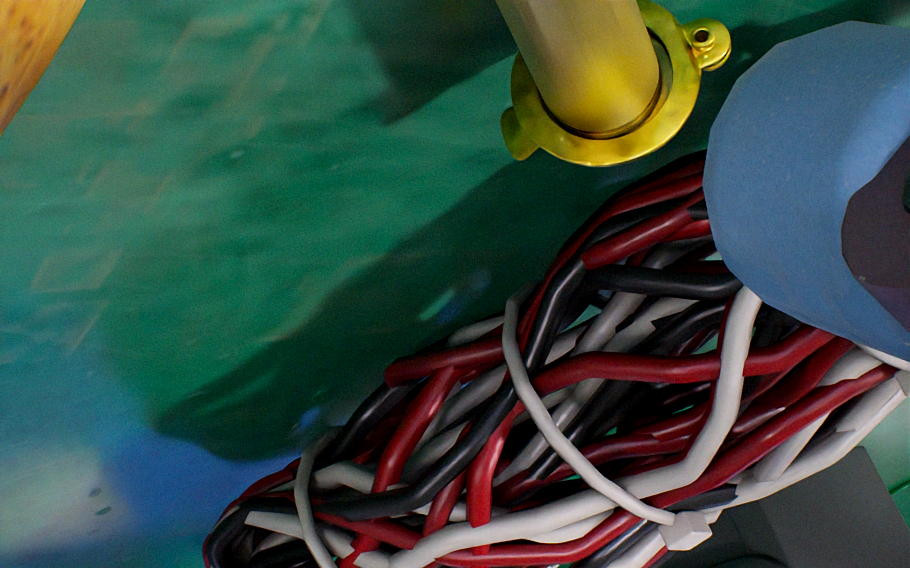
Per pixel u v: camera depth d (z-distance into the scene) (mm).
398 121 275
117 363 302
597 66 244
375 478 314
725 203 146
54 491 330
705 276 289
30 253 267
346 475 321
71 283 277
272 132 265
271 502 331
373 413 331
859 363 295
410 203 296
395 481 313
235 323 306
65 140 248
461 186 298
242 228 283
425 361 317
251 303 303
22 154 247
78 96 241
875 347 142
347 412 350
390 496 311
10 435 308
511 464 316
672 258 309
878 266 127
